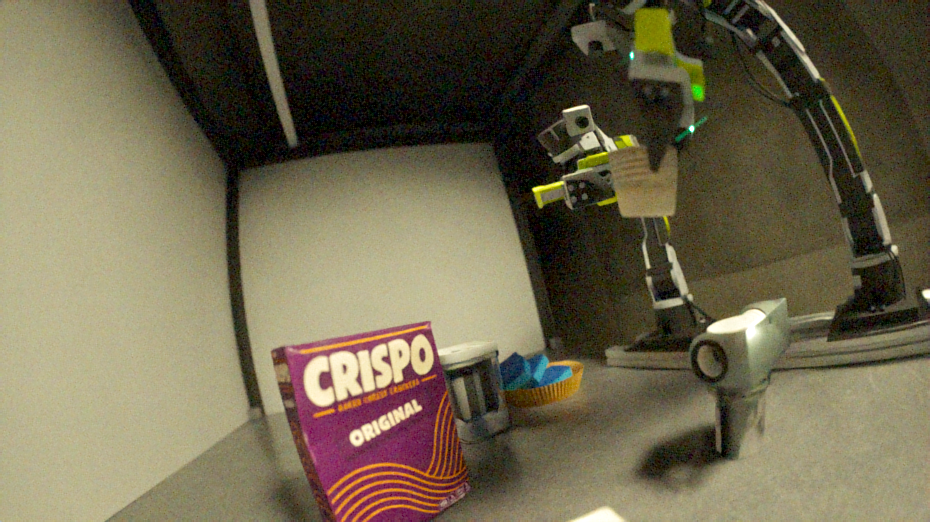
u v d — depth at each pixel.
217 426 0.598
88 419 0.196
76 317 0.222
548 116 1.551
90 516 0.114
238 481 0.363
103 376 0.259
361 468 0.230
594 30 0.216
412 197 1.186
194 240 0.682
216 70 0.836
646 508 0.188
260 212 1.012
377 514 0.219
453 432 0.312
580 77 1.233
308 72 1.352
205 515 0.242
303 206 1.063
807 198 0.470
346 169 1.135
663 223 0.555
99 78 0.222
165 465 0.341
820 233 0.447
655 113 0.178
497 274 1.220
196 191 0.703
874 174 0.241
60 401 0.150
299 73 1.334
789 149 0.487
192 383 0.545
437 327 1.116
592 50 0.232
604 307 1.442
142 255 0.430
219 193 0.882
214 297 0.773
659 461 0.249
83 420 0.185
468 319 1.153
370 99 1.738
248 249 0.977
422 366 0.308
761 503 0.116
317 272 1.036
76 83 0.168
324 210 1.083
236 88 1.087
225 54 0.894
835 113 0.150
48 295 0.166
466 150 1.296
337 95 1.612
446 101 1.942
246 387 0.853
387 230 1.134
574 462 0.316
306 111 1.657
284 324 0.970
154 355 0.423
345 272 1.064
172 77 0.474
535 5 1.196
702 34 0.155
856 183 0.155
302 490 0.346
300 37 1.104
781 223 0.570
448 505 0.271
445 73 1.659
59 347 0.174
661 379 0.480
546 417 0.492
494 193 1.289
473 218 1.239
